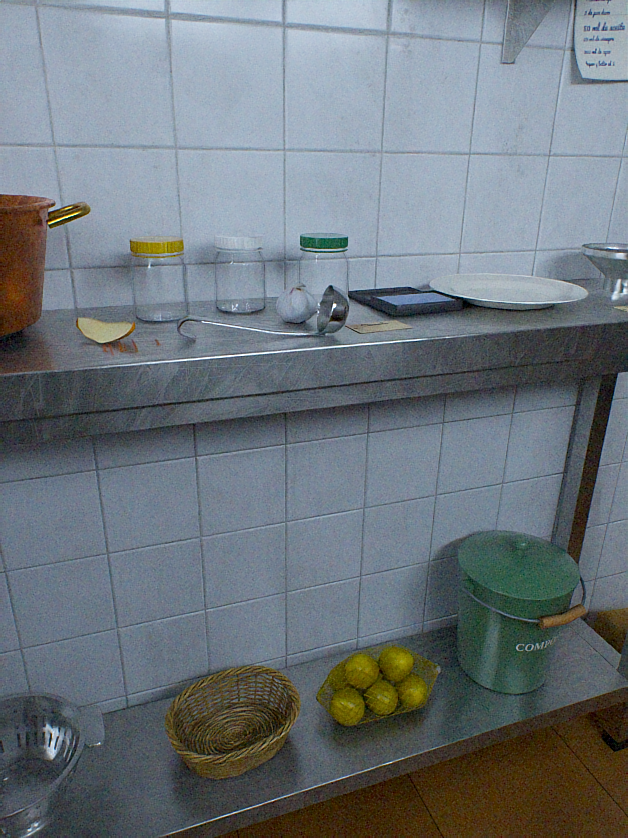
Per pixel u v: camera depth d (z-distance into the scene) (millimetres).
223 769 995
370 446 1136
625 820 1152
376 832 1124
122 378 653
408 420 1145
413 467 1187
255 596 1170
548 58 985
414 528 1243
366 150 941
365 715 1136
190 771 1028
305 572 1190
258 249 844
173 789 998
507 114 996
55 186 820
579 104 1032
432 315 867
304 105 888
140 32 790
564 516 1337
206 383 686
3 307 650
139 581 1075
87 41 775
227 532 1102
